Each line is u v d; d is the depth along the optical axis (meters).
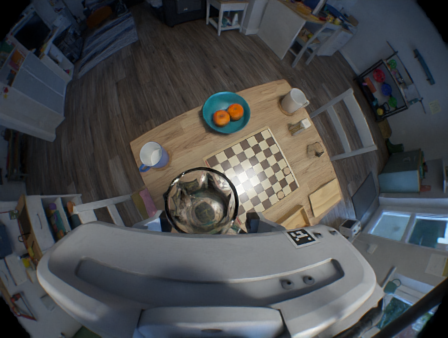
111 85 1.242
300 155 0.573
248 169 0.533
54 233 0.686
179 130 0.532
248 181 0.529
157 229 0.113
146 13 1.414
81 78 1.197
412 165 0.864
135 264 0.053
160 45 1.352
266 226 0.117
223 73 1.378
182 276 0.052
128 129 1.225
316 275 0.051
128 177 1.187
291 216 0.498
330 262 0.057
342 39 1.122
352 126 1.525
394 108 1.269
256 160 0.539
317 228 0.089
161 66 1.321
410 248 0.430
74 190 1.088
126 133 1.220
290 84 1.456
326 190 0.557
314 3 0.644
